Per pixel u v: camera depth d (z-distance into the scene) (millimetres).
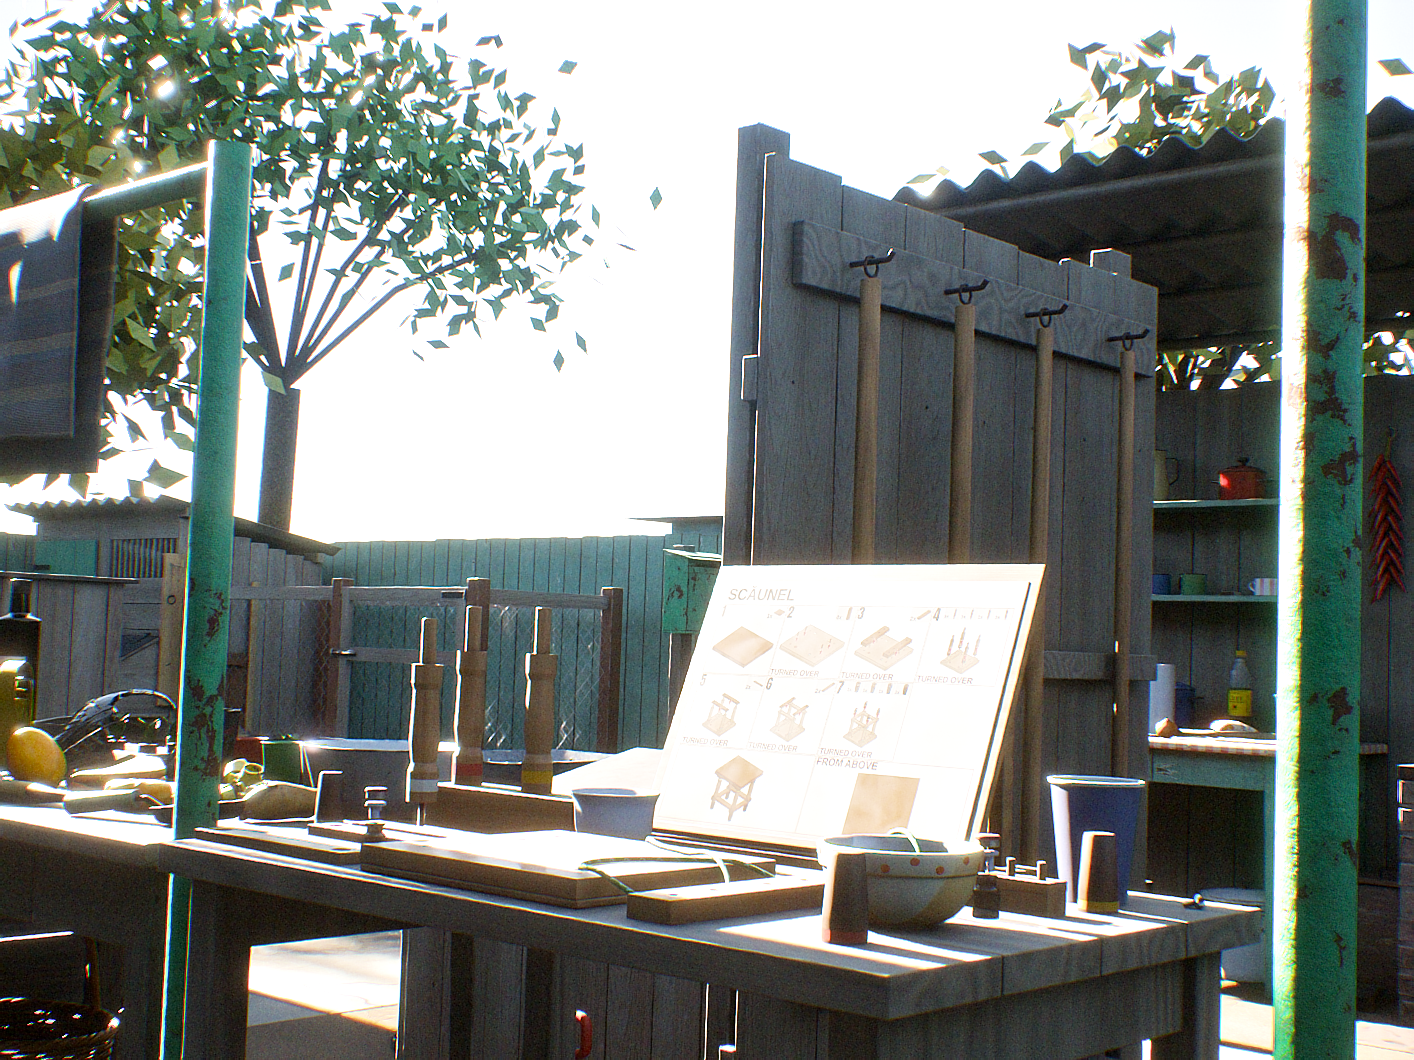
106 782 2556
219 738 2003
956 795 1810
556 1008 2239
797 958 1333
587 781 3761
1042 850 3323
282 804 2336
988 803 1786
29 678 2872
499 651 9079
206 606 1996
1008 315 3230
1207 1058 1671
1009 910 1611
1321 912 1069
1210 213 5452
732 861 1679
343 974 5276
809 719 1976
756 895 1545
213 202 2027
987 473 3212
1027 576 1879
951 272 3102
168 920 1987
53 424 2227
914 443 3054
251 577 9486
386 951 5686
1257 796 6186
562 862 1647
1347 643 1081
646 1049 3024
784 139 2897
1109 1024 1569
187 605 2003
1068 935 1490
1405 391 5942
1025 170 5285
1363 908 5533
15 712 2851
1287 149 1121
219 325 2016
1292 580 1093
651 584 8400
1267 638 6202
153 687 9069
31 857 2344
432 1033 3394
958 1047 1403
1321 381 1090
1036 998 1485
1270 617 6200
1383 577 5906
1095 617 3473
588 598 8124
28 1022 3016
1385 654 5926
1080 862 1682
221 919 1895
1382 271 5554
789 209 2822
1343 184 1096
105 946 3158
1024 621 1855
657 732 8314
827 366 2885
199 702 1989
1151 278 6079
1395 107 4573
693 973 1399
